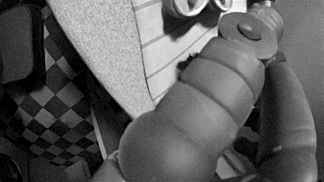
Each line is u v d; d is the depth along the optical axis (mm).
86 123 1128
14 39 247
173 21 72
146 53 77
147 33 69
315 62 109
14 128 573
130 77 83
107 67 70
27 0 255
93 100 610
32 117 708
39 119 768
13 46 260
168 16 68
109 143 480
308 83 161
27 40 315
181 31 80
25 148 736
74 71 794
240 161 898
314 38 81
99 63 65
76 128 1085
